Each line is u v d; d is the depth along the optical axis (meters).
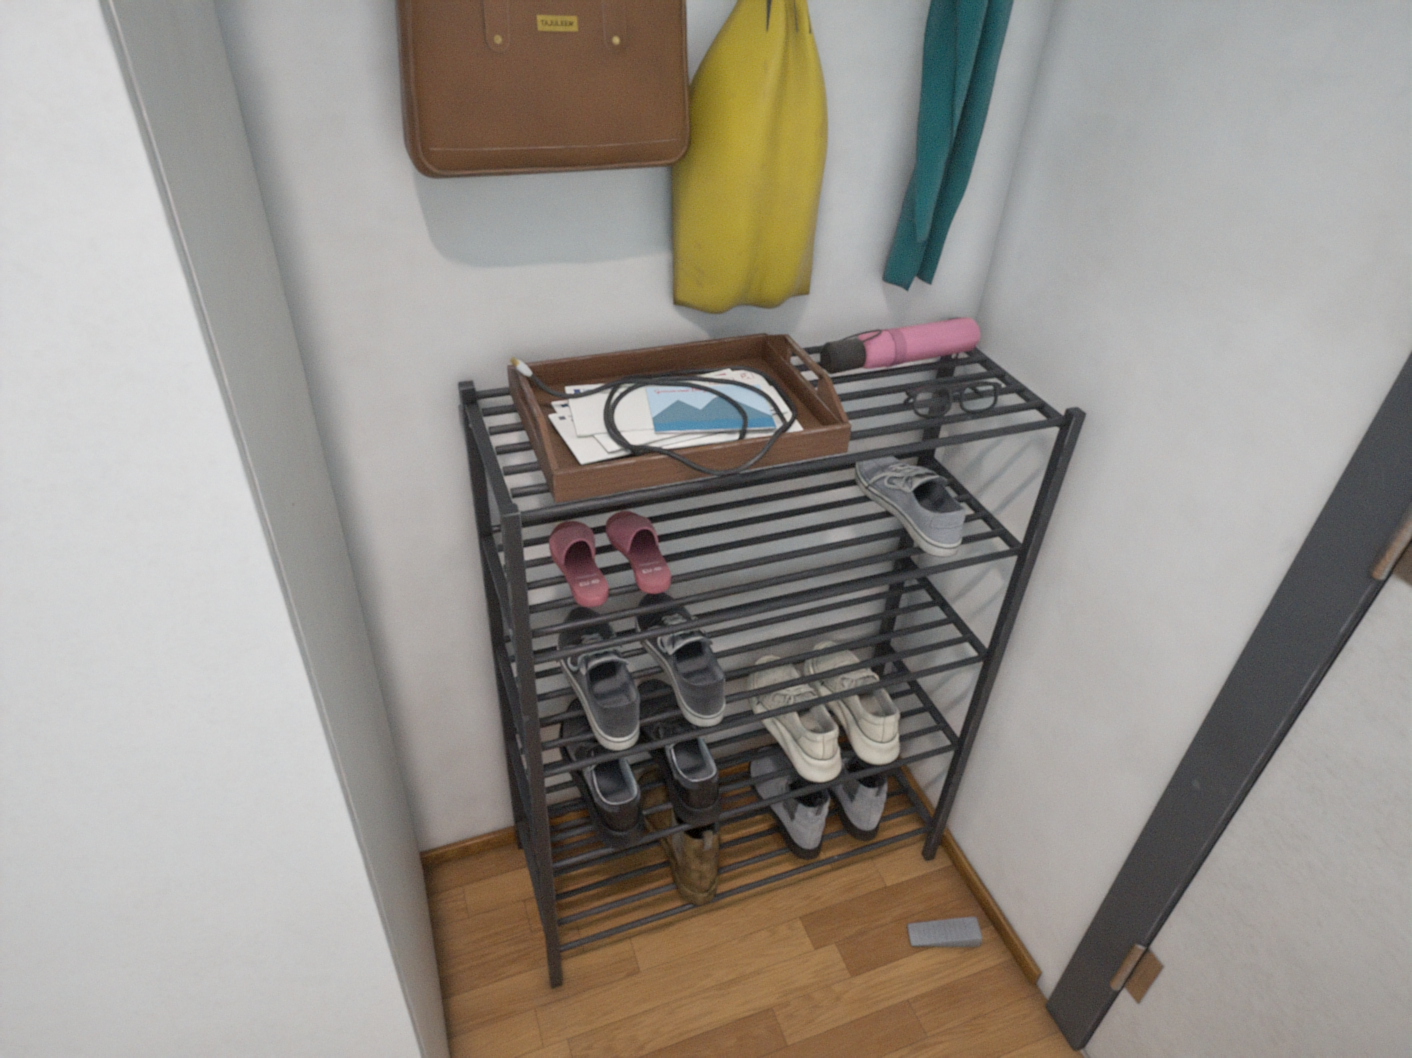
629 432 1.094
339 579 1.052
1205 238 1.043
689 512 1.379
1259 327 1.000
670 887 1.634
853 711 1.593
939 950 1.670
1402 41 0.823
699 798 1.426
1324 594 0.971
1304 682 1.012
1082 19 1.153
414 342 1.152
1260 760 1.089
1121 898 1.360
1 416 0.471
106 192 0.431
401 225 1.065
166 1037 0.812
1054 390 1.317
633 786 1.423
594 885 1.629
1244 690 1.088
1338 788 1.013
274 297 0.914
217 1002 0.809
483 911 1.686
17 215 0.424
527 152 0.948
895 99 1.192
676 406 1.137
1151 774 1.273
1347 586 0.946
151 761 0.631
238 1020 0.835
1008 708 1.561
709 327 1.291
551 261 1.154
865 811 1.681
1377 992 1.015
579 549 1.274
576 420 1.104
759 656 1.752
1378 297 0.879
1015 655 1.516
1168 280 1.100
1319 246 0.924
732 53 1.008
